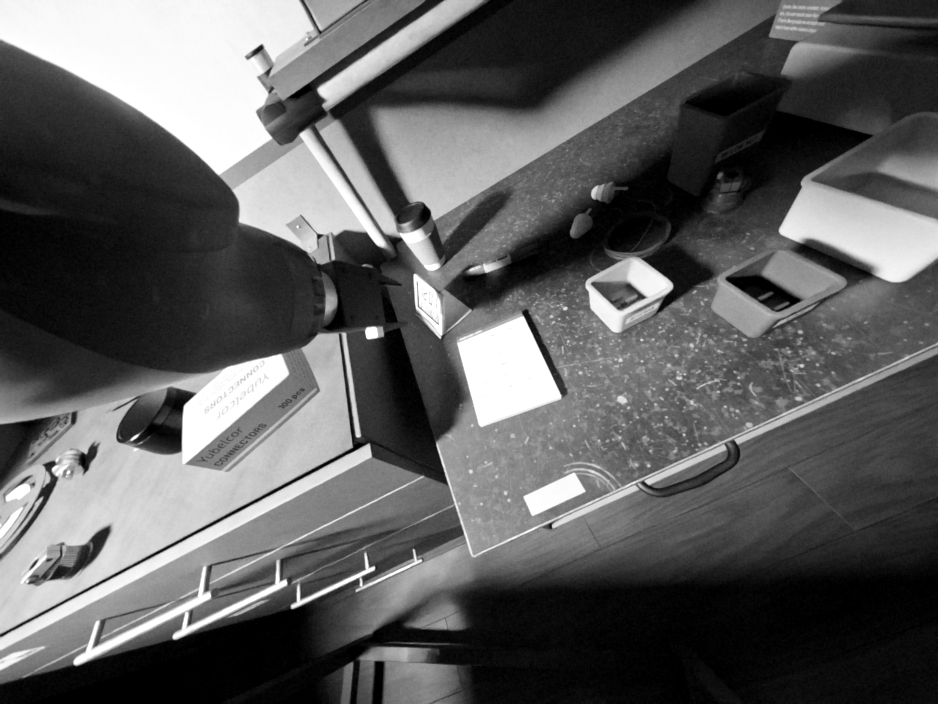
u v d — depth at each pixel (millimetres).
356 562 740
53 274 108
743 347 300
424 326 484
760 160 404
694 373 305
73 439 537
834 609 718
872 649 673
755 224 361
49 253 106
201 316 153
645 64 561
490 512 310
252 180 494
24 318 108
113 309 123
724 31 564
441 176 589
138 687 1269
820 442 872
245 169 481
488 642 923
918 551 716
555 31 481
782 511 831
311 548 502
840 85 355
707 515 884
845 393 754
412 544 820
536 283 442
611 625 843
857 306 282
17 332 109
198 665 1221
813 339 282
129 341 132
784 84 323
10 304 105
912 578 700
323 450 313
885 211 256
